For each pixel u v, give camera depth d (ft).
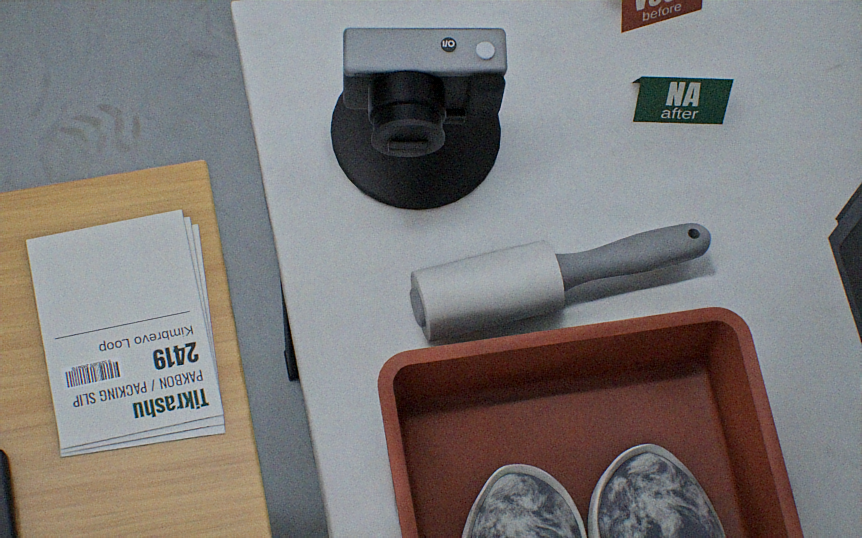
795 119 4.164
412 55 3.673
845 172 4.116
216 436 3.442
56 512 3.365
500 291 3.775
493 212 4.024
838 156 4.132
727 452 3.803
